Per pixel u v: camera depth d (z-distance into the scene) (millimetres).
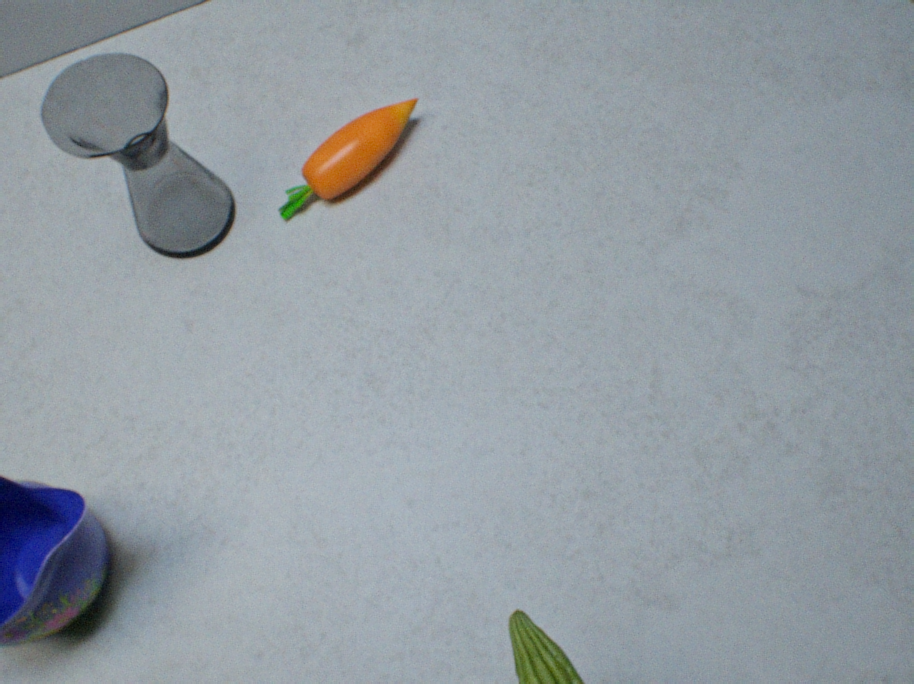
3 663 557
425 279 646
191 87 699
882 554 582
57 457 601
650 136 686
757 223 662
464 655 560
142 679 554
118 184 670
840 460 603
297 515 589
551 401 616
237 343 628
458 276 646
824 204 668
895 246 656
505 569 578
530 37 716
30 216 661
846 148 684
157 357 625
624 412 613
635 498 594
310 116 691
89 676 555
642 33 718
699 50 713
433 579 575
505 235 658
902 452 605
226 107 693
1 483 491
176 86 699
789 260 652
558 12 725
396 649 561
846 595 574
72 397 615
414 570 577
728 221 662
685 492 595
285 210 654
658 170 676
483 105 695
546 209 665
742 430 609
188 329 632
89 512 537
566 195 669
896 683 556
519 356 626
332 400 615
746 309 639
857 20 724
